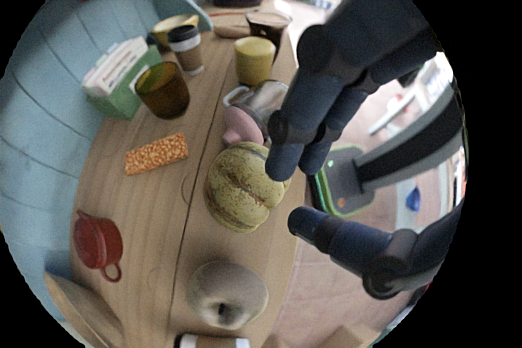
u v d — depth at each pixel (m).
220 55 0.318
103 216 0.193
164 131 0.244
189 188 0.204
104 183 0.216
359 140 1.111
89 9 0.103
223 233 0.178
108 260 0.134
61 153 0.172
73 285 0.083
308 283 0.733
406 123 1.125
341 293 0.626
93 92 0.205
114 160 0.232
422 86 0.321
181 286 0.150
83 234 0.129
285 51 0.313
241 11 0.473
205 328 0.117
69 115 0.179
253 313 0.084
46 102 0.114
